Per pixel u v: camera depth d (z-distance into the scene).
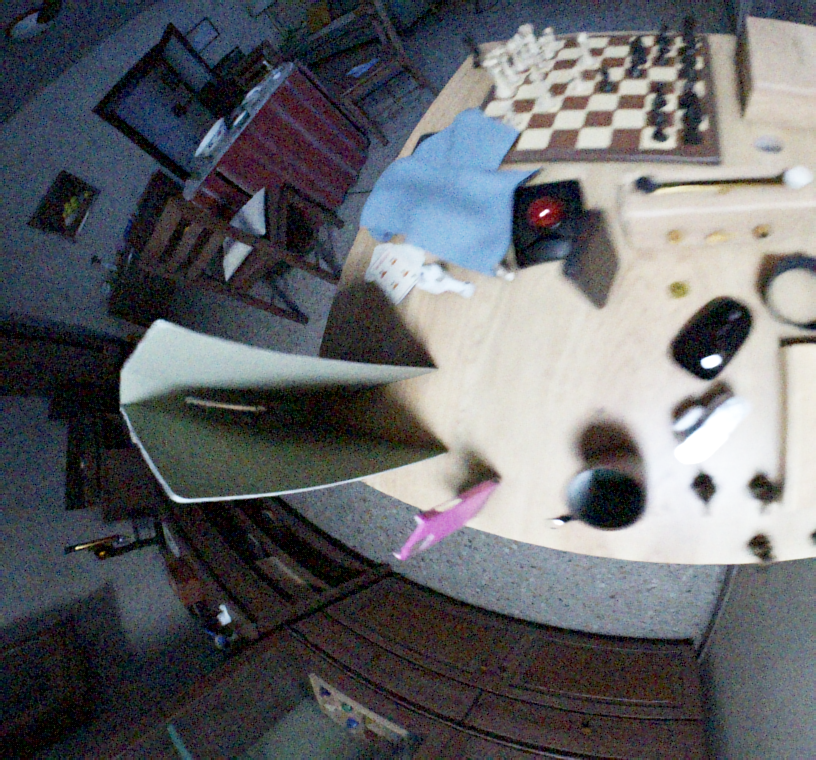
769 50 0.439
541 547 0.772
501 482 0.286
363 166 1.526
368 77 1.211
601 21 1.978
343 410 0.322
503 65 0.495
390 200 0.404
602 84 0.496
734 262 0.385
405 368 0.285
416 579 0.645
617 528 0.204
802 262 0.360
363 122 1.371
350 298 0.391
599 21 1.980
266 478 0.097
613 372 0.340
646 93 0.495
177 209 0.366
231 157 0.729
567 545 0.256
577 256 0.242
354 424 0.314
